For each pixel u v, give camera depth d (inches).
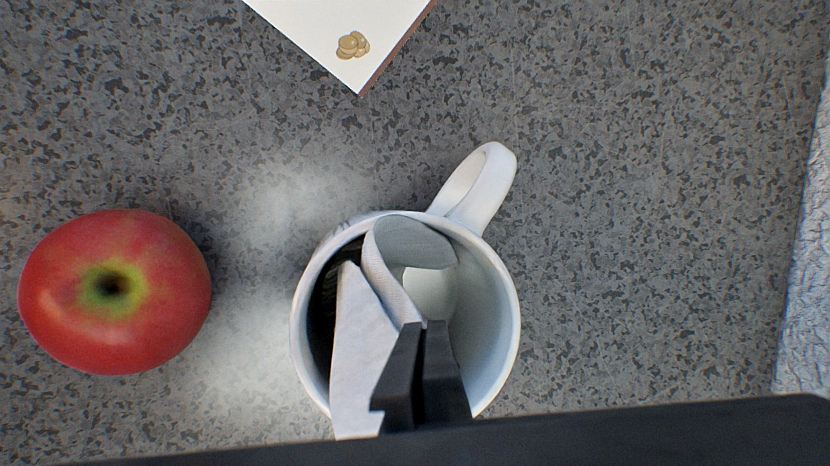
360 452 2.00
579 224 11.78
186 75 10.37
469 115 11.25
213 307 10.75
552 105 11.50
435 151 11.19
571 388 12.02
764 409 2.09
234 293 10.79
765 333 12.64
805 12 12.22
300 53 10.66
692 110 11.98
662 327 12.24
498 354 8.04
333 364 7.32
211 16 10.37
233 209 10.67
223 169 10.59
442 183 11.26
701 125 12.04
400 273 10.67
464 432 2.12
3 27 9.86
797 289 12.57
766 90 12.21
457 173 10.28
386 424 2.50
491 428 2.14
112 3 10.10
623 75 11.69
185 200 10.53
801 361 12.26
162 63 10.30
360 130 10.93
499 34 11.22
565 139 11.59
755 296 12.54
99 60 10.13
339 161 10.91
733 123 12.15
